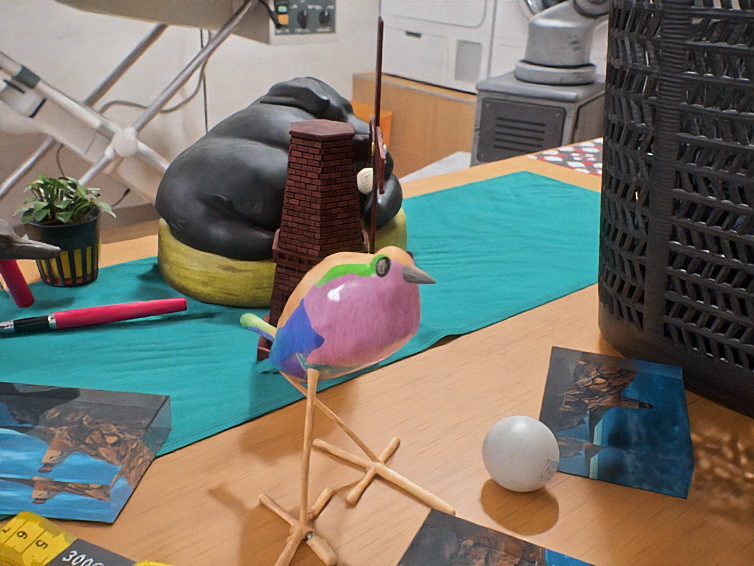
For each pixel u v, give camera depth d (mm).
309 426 361
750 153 423
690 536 387
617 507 403
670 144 452
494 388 501
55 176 2695
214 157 594
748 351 461
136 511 386
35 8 2496
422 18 3087
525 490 398
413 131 3158
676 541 383
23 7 2475
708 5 415
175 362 513
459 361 531
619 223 502
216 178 582
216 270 581
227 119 645
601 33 2506
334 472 417
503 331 574
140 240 709
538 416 474
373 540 373
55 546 335
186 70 2068
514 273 672
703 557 375
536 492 410
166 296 603
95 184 2791
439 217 799
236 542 369
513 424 399
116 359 514
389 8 3209
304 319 341
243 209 579
